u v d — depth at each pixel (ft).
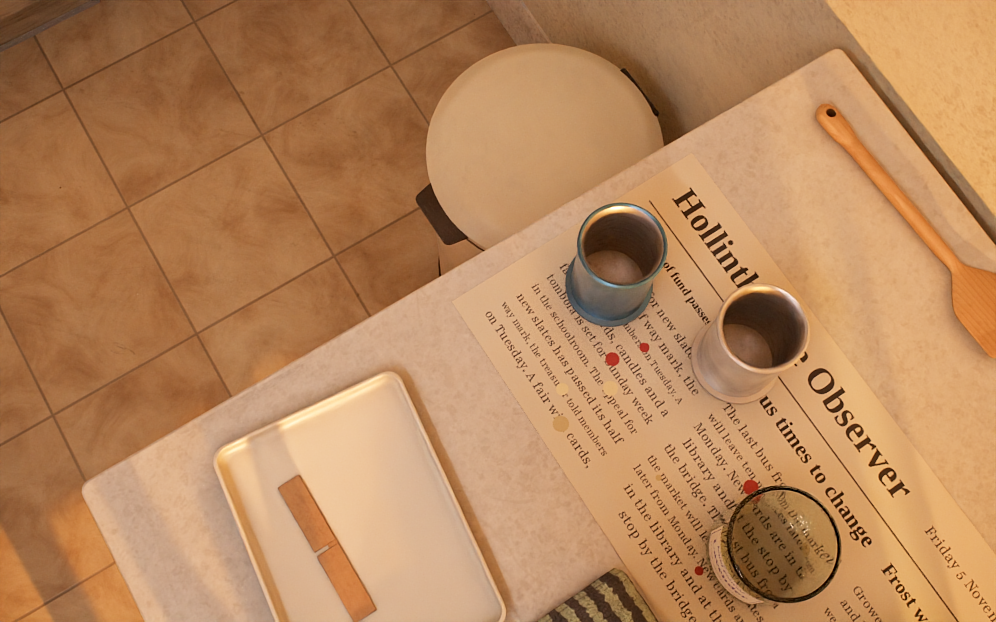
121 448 5.237
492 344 2.845
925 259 2.916
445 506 2.712
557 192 4.047
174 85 5.796
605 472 2.749
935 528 2.710
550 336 2.851
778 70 3.616
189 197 5.612
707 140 3.016
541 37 5.480
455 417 2.790
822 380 2.819
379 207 5.598
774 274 2.902
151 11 5.925
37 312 5.432
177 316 5.427
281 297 5.457
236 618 2.647
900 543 2.700
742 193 2.970
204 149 5.689
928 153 3.111
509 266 2.907
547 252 2.918
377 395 2.793
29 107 5.757
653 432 2.779
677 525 2.711
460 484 2.741
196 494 2.733
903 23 2.914
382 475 2.734
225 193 5.618
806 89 3.062
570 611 2.602
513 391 2.809
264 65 5.832
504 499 2.731
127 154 5.680
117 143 5.698
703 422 2.786
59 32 5.887
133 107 5.759
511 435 2.777
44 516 5.143
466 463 2.756
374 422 2.773
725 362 2.600
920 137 3.106
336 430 2.767
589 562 2.687
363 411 2.781
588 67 4.234
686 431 2.779
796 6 3.327
